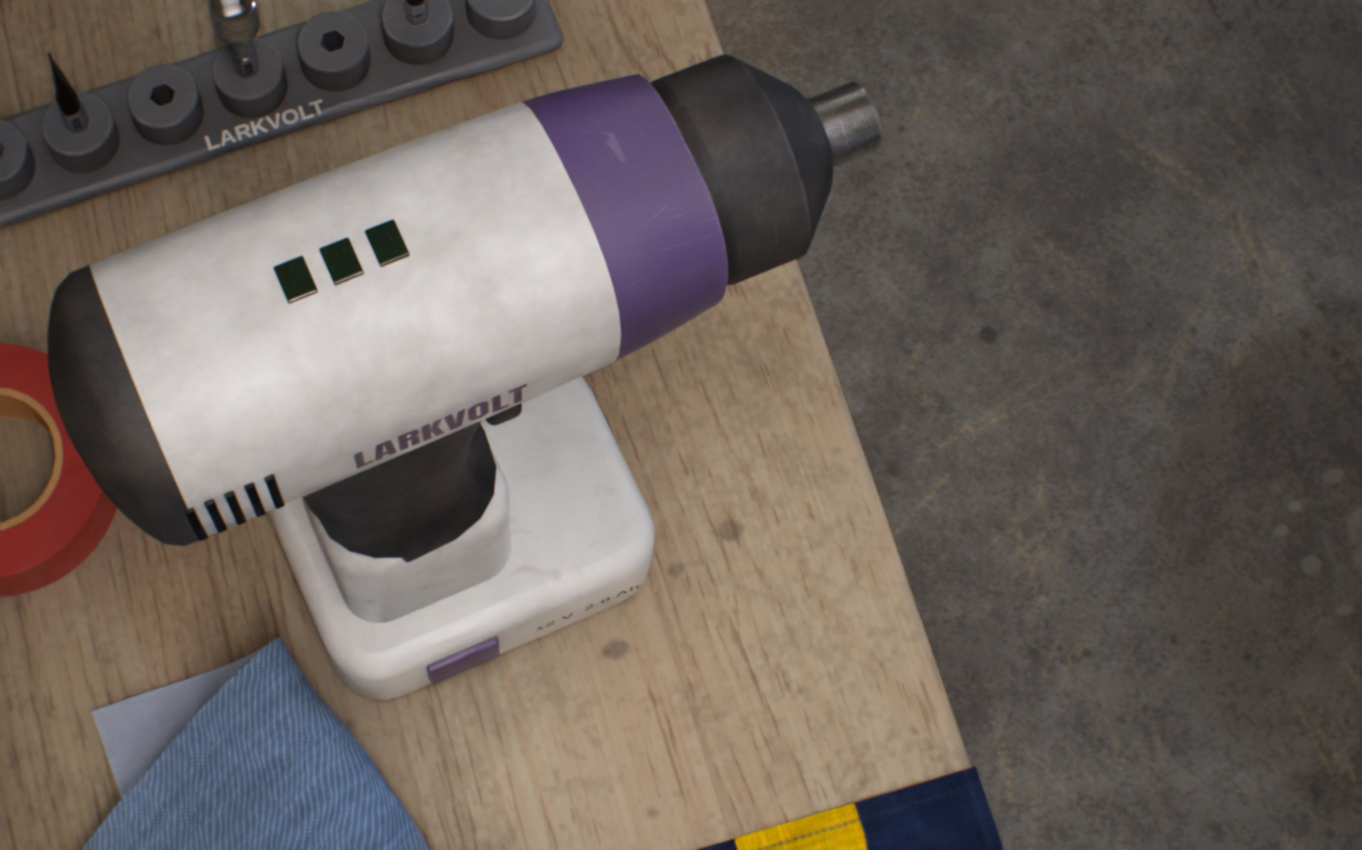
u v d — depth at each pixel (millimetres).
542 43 648
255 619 592
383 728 584
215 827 555
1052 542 1547
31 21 648
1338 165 1659
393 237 397
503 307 400
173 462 389
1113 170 1646
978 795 586
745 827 580
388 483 467
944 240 1619
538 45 648
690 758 586
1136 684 1516
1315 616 1539
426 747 583
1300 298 1620
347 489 464
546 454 574
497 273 399
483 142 408
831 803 584
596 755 585
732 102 418
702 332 626
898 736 591
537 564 564
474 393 411
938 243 1618
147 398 386
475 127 412
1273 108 1672
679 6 660
